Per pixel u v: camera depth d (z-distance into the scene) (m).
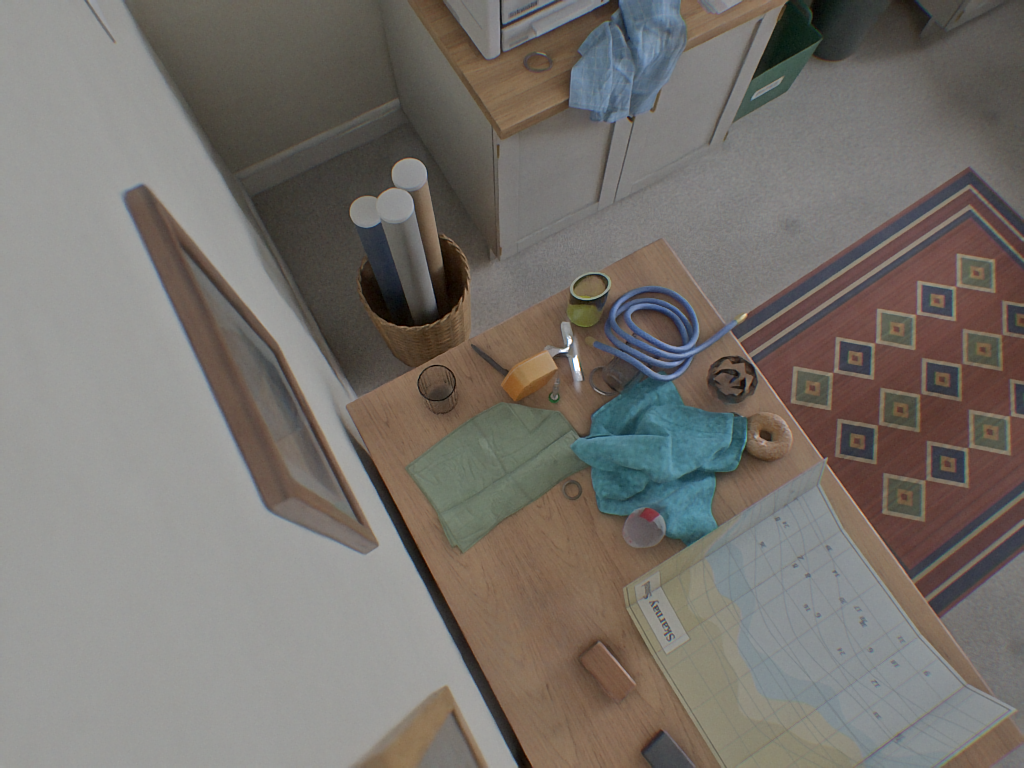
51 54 0.547
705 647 1.199
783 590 1.227
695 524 1.238
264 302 1.130
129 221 0.505
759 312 2.256
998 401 2.162
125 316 0.377
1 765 0.141
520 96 1.603
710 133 2.223
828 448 2.117
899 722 1.138
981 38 2.599
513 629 1.209
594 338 1.376
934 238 2.337
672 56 1.661
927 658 1.182
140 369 0.355
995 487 2.080
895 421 2.143
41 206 0.340
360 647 0.504
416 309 1.871
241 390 0.475
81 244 0.369
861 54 2.578
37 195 0.343
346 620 0.506
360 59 2.155
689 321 1.386
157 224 0.514
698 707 1.170
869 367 2.197
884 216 2.368
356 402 1.336
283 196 2.398
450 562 1.244
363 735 0.396
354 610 0.551
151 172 0.717
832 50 2.513
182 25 1.770
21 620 0.170
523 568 1.241
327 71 2.129
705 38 1.682
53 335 0.275
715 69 1.905
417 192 1.568
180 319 0.498
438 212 2.377
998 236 2.339
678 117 2.027
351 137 2.402
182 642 0.244
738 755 1.147
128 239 0.474
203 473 0.365
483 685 1.331
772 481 1.288
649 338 1.292
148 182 0.668
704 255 2.324
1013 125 2.480
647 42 1.617
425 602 1.102
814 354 2.211
